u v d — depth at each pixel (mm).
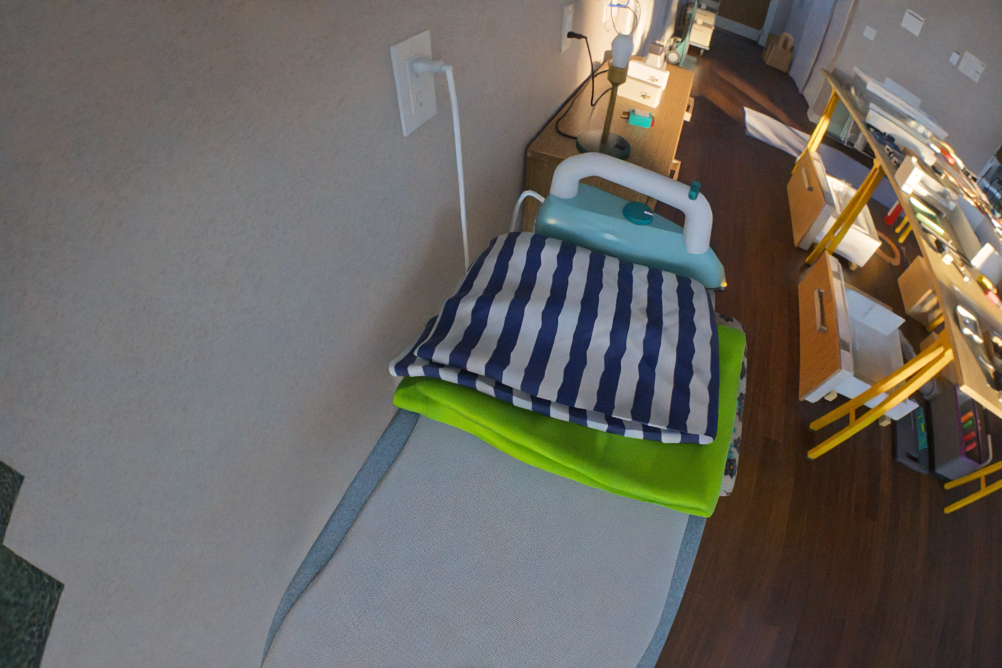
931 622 672
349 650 266
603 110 937
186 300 260
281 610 282
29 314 137
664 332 406
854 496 1068
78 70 113
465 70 491
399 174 465
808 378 1291
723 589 960
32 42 77
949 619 642
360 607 290
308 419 479
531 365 397
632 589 298
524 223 1003
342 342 494
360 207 424
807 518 1052
